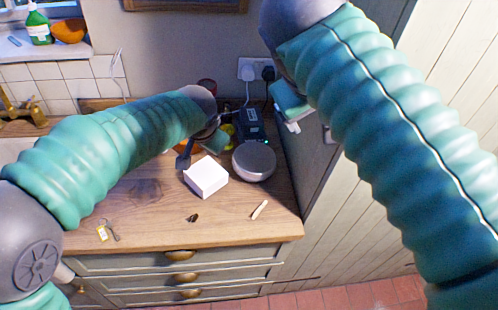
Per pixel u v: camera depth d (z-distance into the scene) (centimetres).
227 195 89.0
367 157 15.9
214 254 93.4
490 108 56.0
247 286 126.7
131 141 27.0
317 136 73.6
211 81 93.6
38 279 18.4
